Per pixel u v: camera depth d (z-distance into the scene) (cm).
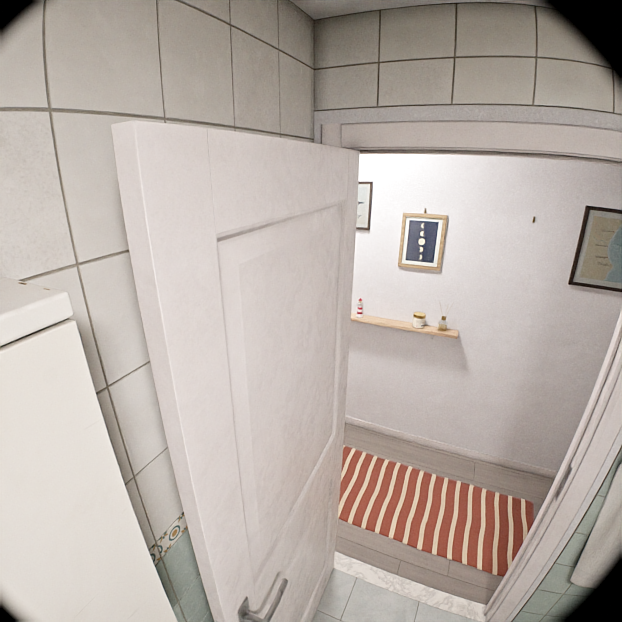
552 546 116.5
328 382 110.4
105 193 48.7
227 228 48.6
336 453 135.9
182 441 47.1
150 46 49.6
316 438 107.8
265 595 87.4
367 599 165.1
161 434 67.7
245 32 68.7
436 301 225.3
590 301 183.6
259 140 52.3
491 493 221.2
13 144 36.3
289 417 83.4
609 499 100.8
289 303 73.0
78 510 30.0
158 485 69.0
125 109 48.6
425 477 237.7
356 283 245.9
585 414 103.0
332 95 99.2
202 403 49.5
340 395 126.5
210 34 60.0
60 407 27.3
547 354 204.5
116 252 52.4
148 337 42.1
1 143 35.1
